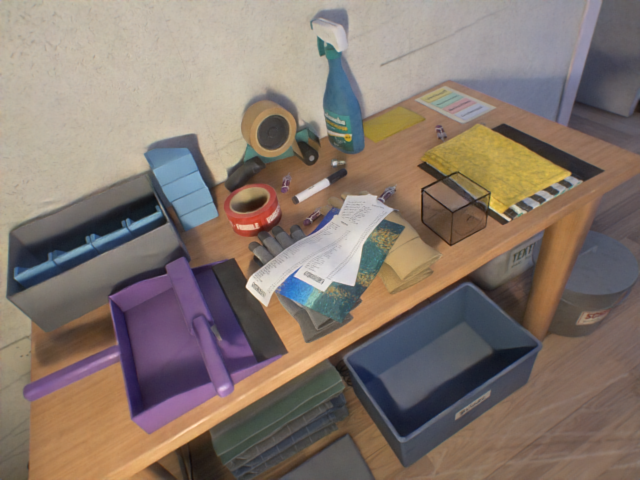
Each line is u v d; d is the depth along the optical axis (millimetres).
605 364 1259
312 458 1194
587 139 830
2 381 994
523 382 1230
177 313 694
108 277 715
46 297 680
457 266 662
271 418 1093
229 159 950
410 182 835
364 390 1115
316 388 1126
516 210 710
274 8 816
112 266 707
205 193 830
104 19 699
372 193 832
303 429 1193
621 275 1162
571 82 1375
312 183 894
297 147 909
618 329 1329
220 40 801
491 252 676
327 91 887
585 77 2174
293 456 1231
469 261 665
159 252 737
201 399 566
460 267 660
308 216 817
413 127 980
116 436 562
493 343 1329
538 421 1180
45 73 702
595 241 1259
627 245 1551
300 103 957
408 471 1149
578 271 1192
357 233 692
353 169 903
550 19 1187
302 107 965
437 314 1312
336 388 1146
